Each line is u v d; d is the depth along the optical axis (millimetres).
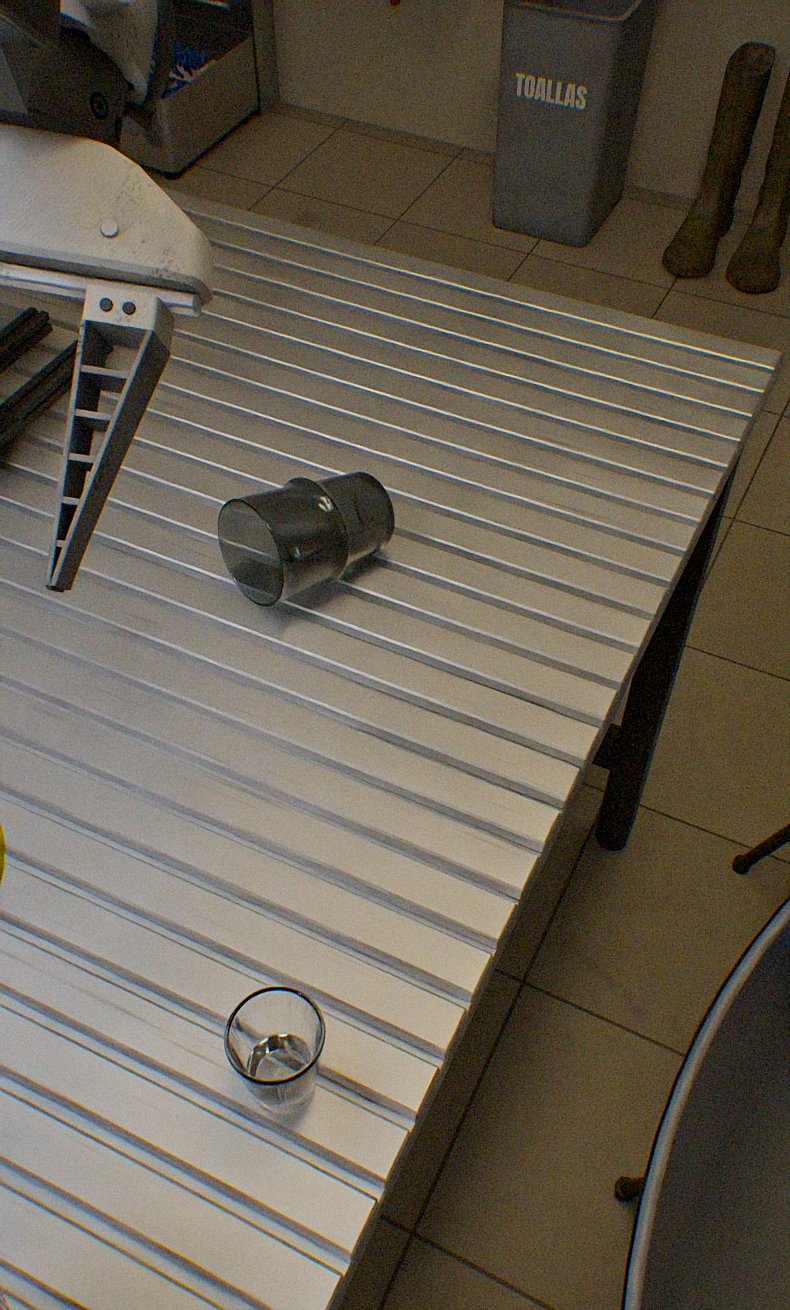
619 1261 1330
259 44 2996
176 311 419
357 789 764
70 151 403
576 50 2413
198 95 2835
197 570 896
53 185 403
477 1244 1339
